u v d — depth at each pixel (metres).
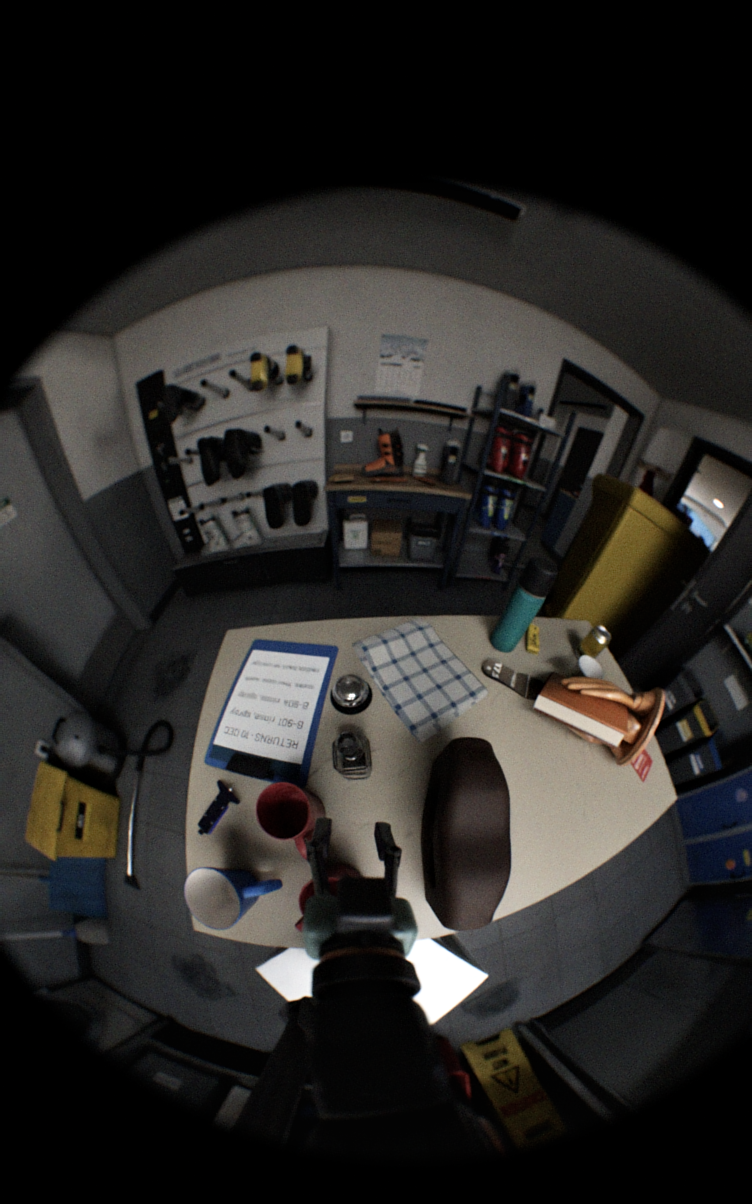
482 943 0.639
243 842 0.292
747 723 0.657
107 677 0.997
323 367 0.666
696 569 0.869
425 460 1.367
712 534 3.896
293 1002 0.122
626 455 1.172
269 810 0.293
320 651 0.534
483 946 0.629
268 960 0.241
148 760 0.853
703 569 0.564
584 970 0.457
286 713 0.438
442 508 1.368
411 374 0.848
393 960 0.052
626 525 0.944
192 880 0.169
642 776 0.429
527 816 0.378
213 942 0.435
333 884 0.281
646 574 1.100
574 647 0.663
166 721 1.012
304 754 0.400
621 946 0.497
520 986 0.464
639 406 0.714
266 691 0.457
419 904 0.280
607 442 1.389
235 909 0.198
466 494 1.267
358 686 0.445
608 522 1.089
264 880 0.251
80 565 0.598
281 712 0.437
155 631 1.364
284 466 1.189
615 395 0.718
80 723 0.506
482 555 2.183
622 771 0.439
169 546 1.439
